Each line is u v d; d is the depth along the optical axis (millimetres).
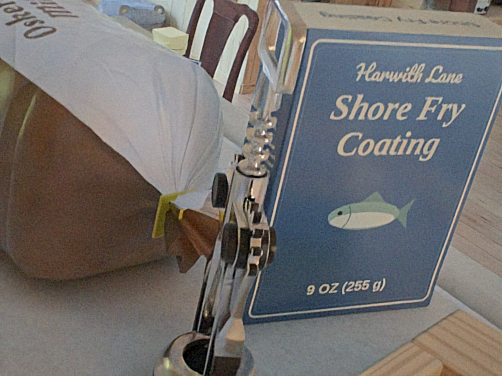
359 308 444
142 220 395
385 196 409
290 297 421
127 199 387
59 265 399
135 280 439
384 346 424
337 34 350
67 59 384
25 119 377
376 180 401
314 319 435
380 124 384
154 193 388
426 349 360
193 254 386
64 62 382
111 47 395
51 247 391
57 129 369
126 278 439
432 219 430
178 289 438
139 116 379
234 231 295
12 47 405
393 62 369
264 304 417
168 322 411
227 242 295
